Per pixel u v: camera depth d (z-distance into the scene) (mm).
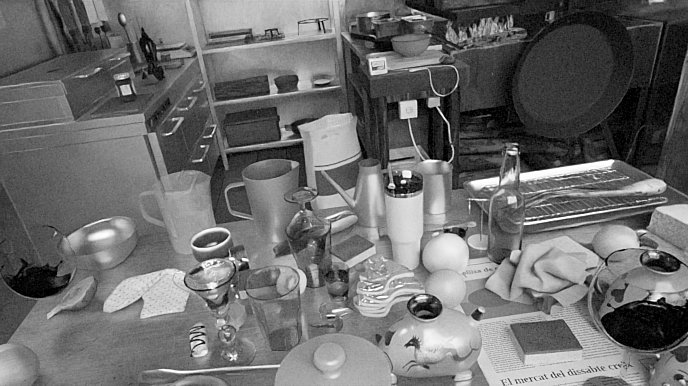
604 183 1074
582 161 3017
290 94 3521
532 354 630
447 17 2657
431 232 967
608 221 934
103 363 730
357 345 546
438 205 1019
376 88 2236
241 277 855
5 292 2503
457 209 1041
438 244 793
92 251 1026
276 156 3897
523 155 3216
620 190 934
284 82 3556
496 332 698
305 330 746
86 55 2638
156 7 3488
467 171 3082
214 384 554
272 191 935
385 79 2221
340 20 3669
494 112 2945
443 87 2270
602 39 2533
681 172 2611
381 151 2410
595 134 3096
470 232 951
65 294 909
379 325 738
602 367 623
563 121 2714
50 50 2718
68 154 2107
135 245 993
